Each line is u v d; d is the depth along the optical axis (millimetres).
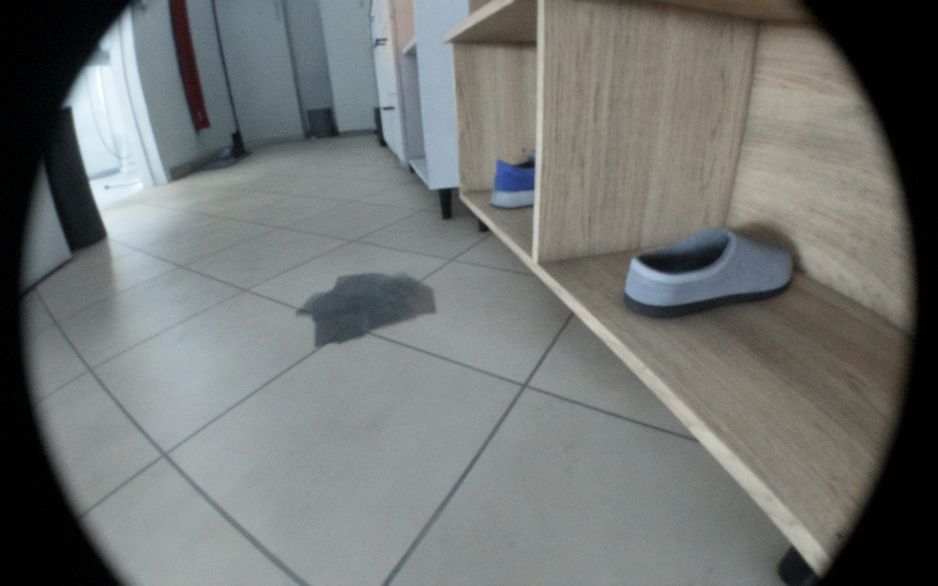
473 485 370
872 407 285
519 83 913
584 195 550
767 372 341
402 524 337
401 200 1361
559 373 509
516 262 835
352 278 803
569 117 493
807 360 350
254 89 3436
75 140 1069
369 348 579
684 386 334
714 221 631
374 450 412
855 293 441
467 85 888
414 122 1360
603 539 314
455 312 661
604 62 470
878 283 406
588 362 526
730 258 428
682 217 611
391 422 447
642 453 390
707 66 503
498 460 394
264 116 3567
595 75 476
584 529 324
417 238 1002
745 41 497
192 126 2548
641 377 371
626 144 530
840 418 282
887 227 382
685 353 375
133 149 1996
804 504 223
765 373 340
